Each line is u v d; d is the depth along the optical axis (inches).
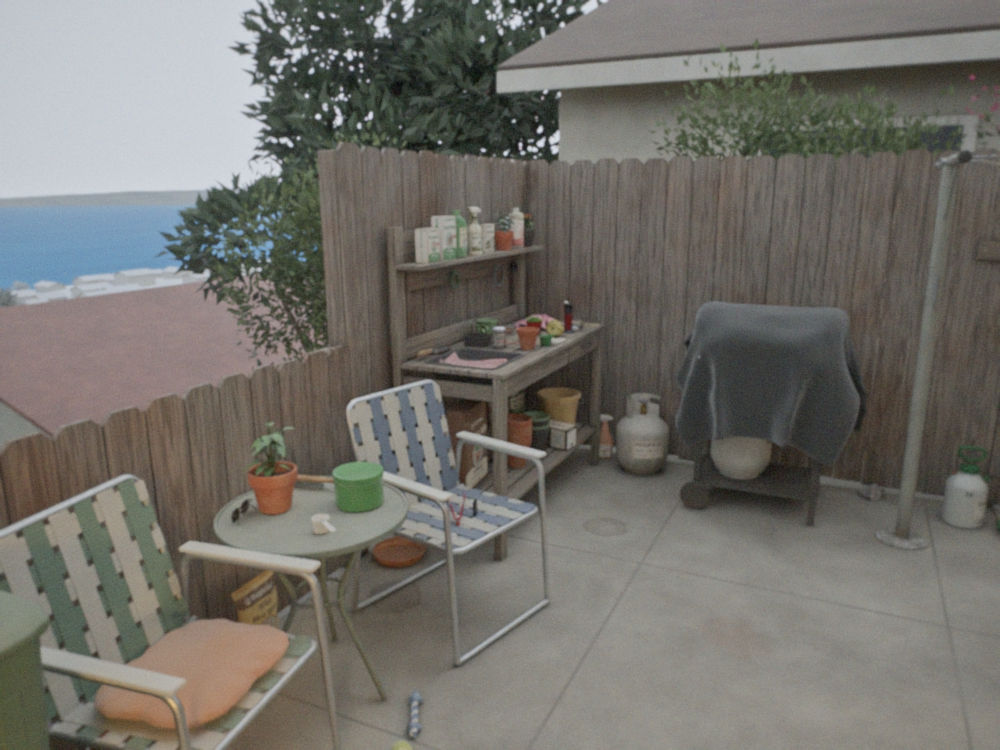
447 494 97.60
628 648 105.93
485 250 151.24
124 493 79.71
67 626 70.92
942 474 154.91
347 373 123.18
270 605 102.16
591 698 95.46
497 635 107.90
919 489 157.41
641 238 171.24
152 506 90.52
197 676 69.78
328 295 122.55
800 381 134.93
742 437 149.45
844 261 154.15
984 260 143.66
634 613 114.76
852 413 135.67
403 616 114.27
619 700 95.06
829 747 86.81
